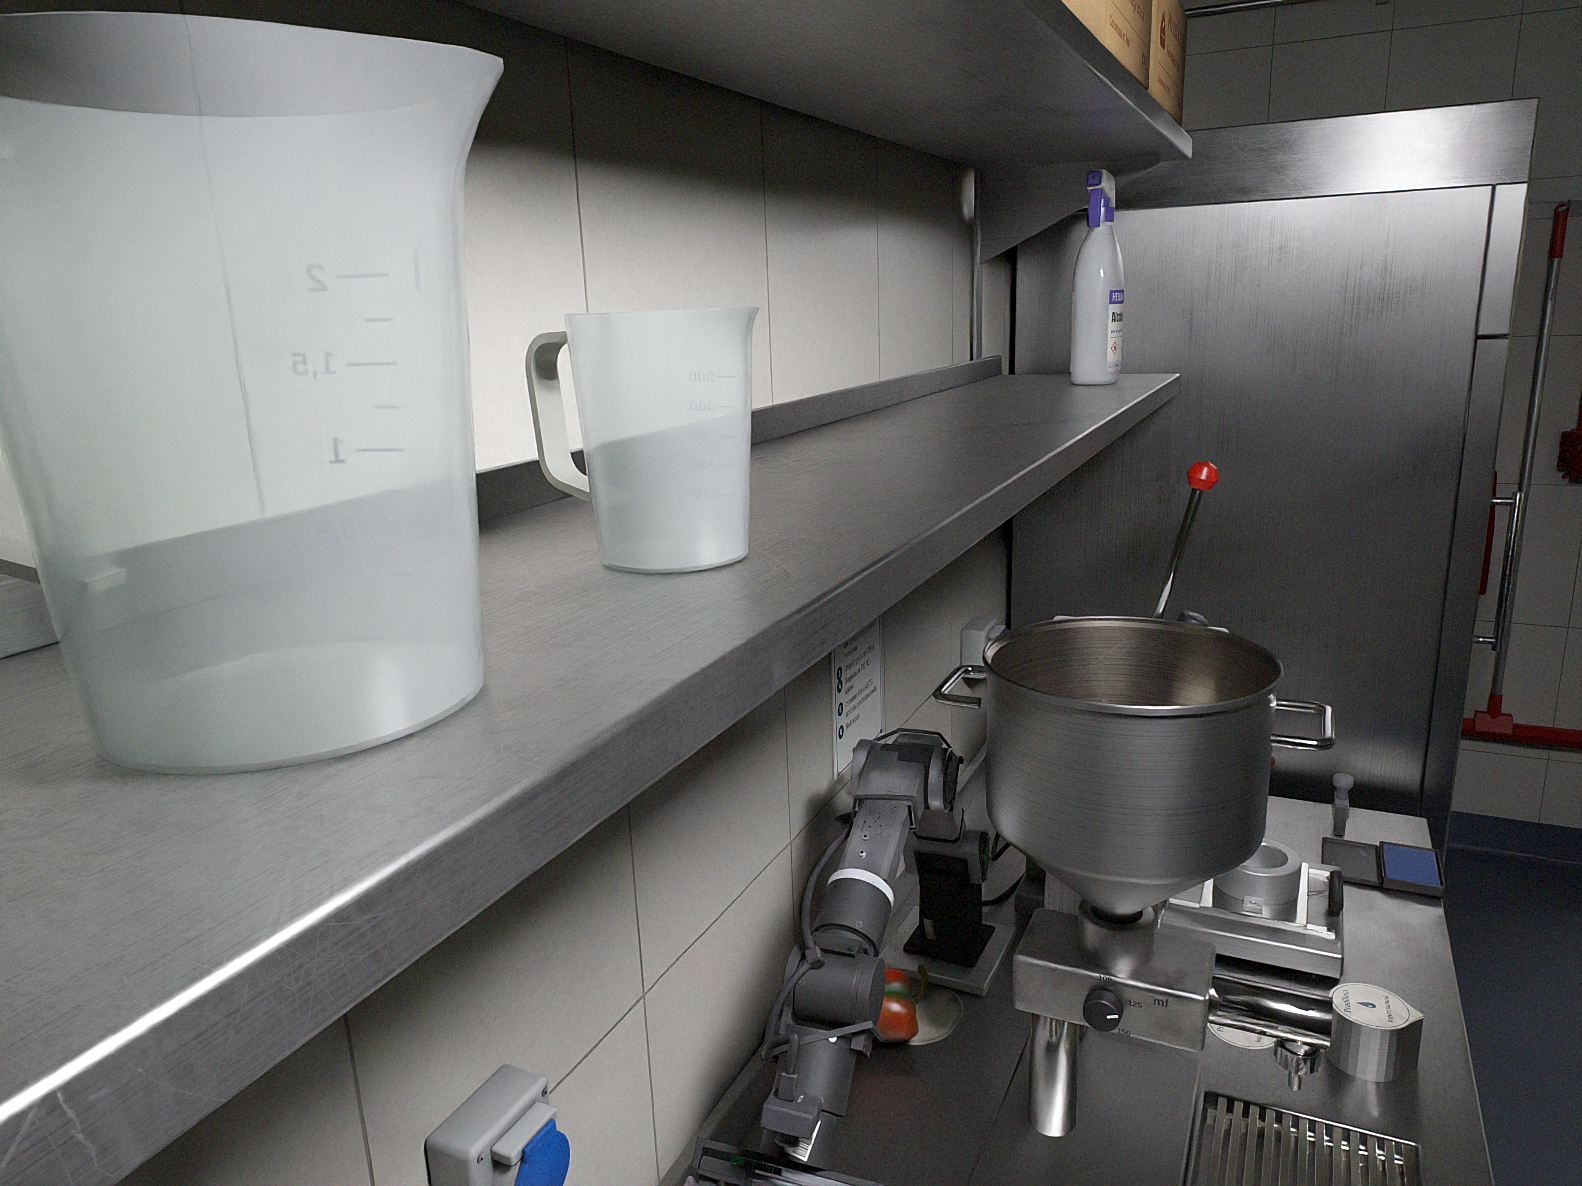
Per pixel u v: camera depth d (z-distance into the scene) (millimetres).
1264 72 3038
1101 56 901
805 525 610
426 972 680
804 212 1084
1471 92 2851
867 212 1231
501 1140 693
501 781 292
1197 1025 889
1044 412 1139
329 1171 621
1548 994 2627
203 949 219
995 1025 1204
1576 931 2874
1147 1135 1000
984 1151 989
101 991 206
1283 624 1708
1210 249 1622
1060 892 1103
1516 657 3125
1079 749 804
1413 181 2140
